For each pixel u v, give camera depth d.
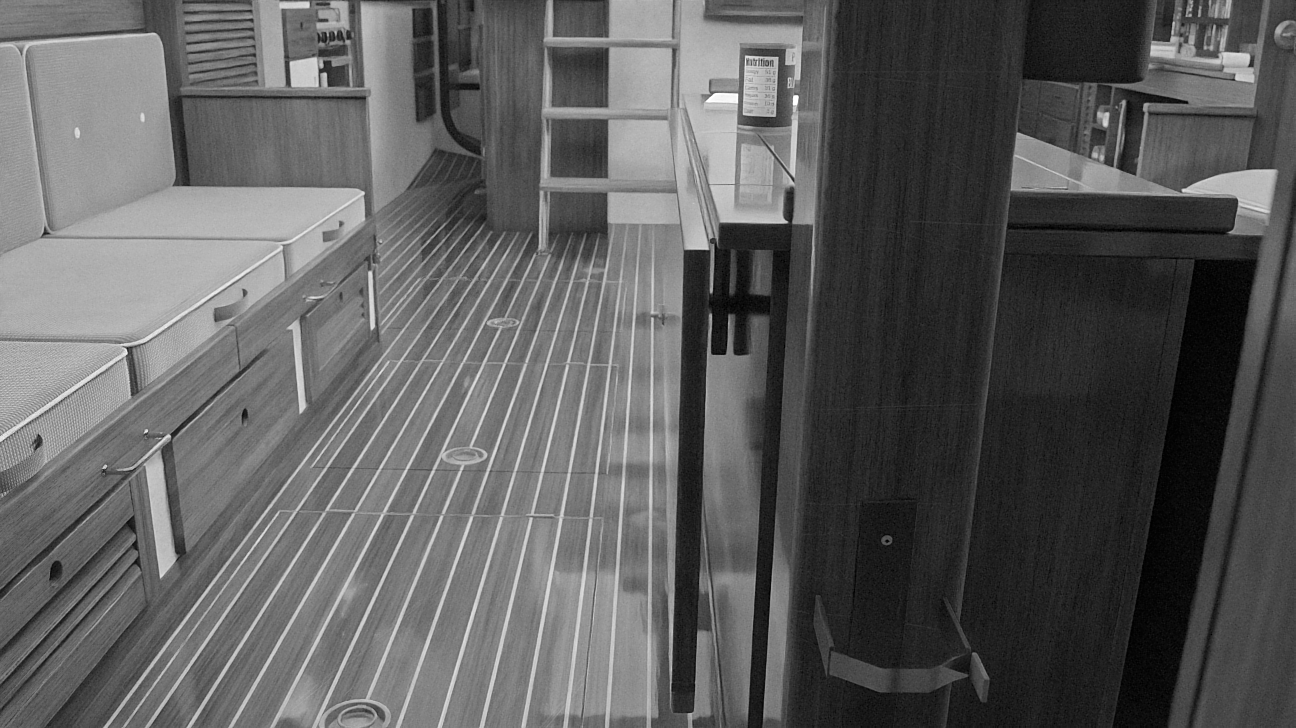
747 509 1.124
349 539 1.945
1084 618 1.038
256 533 1.959
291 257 2.306
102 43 2.466
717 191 1.006
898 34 0.691
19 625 1.268
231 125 2.875
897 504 0.786
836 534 0.798
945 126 0.708
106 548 1.504
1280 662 0.218
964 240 0.731
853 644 0.821
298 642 1.629
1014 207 0.859
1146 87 3.543
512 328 3.208
